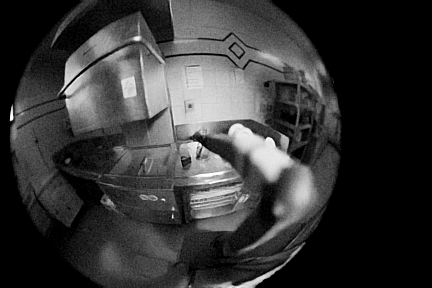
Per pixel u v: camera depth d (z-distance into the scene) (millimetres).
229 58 806
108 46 246
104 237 590
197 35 712
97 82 320
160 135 1144
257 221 76
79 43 288
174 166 765
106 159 1198
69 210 554
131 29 218
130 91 345
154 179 651
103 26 328
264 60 701
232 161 182
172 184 585
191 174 645
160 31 699
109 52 206
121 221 922
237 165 164
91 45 220
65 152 1127
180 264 148
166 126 1098
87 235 484
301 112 830
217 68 882
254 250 279
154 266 363
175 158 899
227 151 209
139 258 483
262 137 826
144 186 584
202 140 418
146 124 1097
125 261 348
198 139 522
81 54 230
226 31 622
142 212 732
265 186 83
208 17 544
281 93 747
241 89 951
